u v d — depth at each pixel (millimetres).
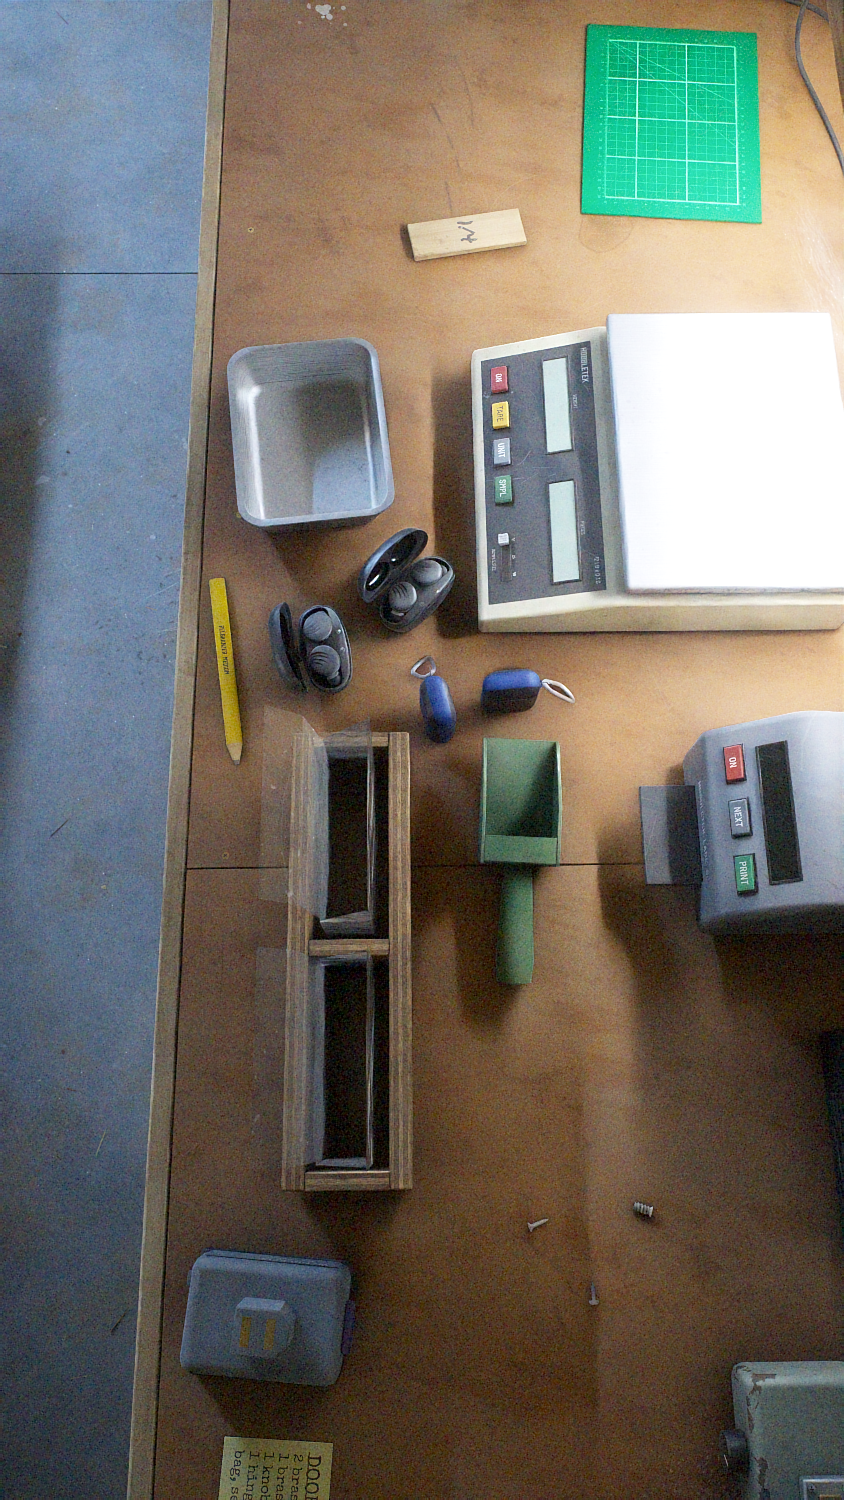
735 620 950
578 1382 807
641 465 932
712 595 921
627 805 933
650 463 932
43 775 1870
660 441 939
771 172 1129
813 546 911
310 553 999
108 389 2092
